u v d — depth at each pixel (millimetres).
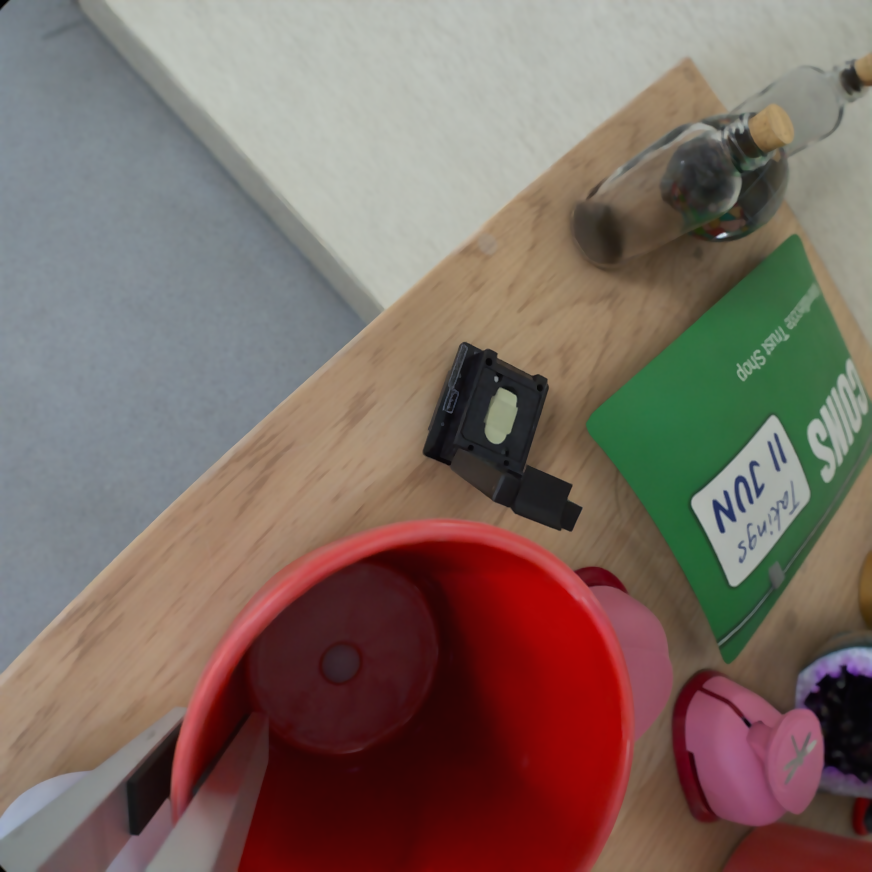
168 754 100
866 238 326
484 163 511
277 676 177
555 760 142
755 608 256
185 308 843
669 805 254
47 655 156
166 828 137
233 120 760
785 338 270
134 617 168
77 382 770
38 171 758
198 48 674
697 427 240
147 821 89
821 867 225
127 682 165
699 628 269
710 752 238
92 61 796
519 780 148
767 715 241
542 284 244
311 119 637
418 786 166
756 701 244
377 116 558
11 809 124
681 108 296
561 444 241
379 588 195
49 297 760
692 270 286
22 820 119
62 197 773
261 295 894
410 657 197
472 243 230
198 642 175
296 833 136
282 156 747
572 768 137
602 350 255
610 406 233
